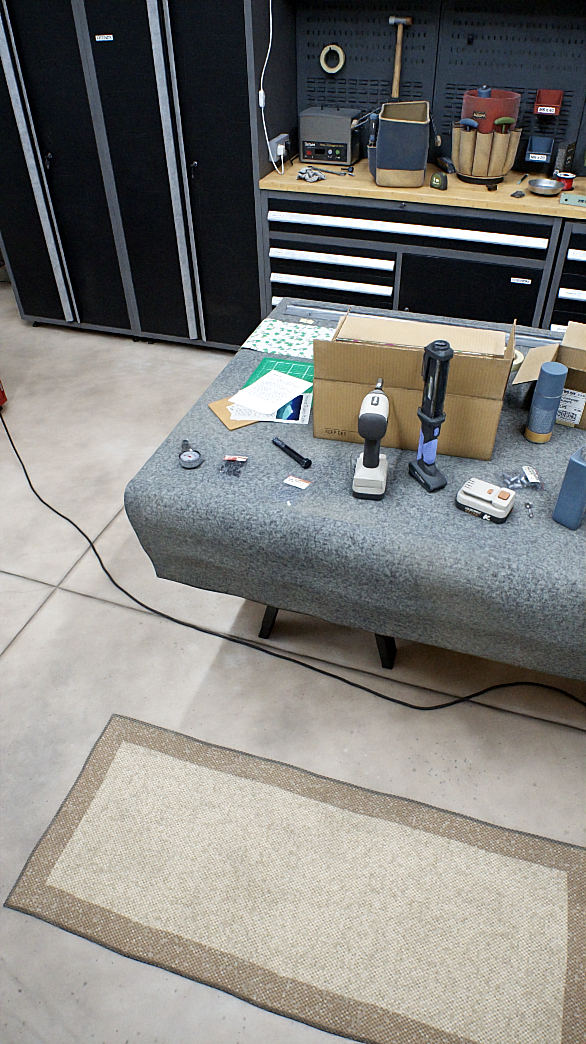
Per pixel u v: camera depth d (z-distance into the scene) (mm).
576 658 1415
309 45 3023
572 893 1617
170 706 2047
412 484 1569
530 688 2075
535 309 2961
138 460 3000
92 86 2958
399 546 1418
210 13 2617
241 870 1675
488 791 1827
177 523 1558
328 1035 1413
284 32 2895
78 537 2625
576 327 1854
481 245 2863
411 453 1661
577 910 1587
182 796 1825
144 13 2692
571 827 1746
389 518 1481
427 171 3074
